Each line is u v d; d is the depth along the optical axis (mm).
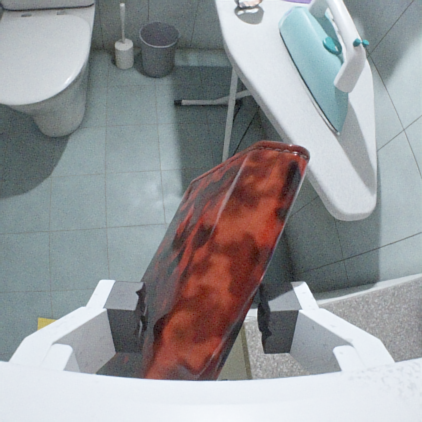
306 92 558
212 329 80
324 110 534
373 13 705
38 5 1043
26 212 1184
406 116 659
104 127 1394
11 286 1068
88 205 1254
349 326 73
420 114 615
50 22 996
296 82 562
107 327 81
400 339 434
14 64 902
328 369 66
